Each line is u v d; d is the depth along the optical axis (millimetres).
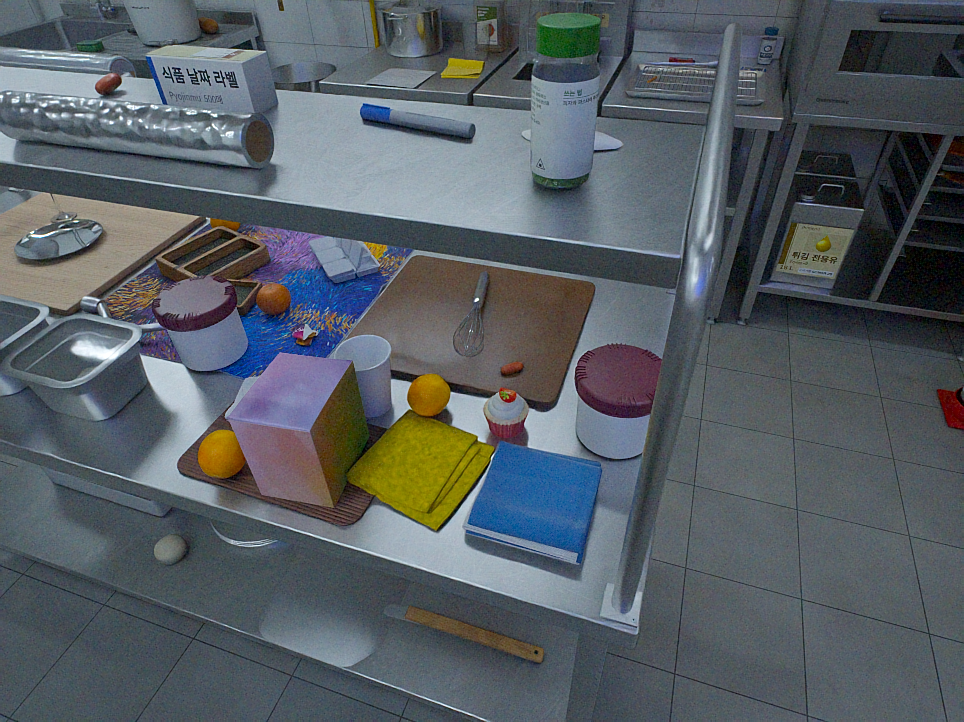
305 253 1364
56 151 615
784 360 2362
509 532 774
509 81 2318
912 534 1775
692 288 429
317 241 1353
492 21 2541
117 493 1650
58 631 1635
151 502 1615
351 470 863
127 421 985
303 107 693
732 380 2286
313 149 598
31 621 1658
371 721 1445
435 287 1223
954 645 1535
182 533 1620
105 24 3241
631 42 2593
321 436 773
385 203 506
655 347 1083
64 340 1036
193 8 2843
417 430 927
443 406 948
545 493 821
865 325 2508
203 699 1494
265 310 1168
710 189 481
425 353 1068
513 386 998
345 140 613
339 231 518
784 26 2385
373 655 1363
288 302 1178
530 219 477
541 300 1178
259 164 562
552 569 765
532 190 515
